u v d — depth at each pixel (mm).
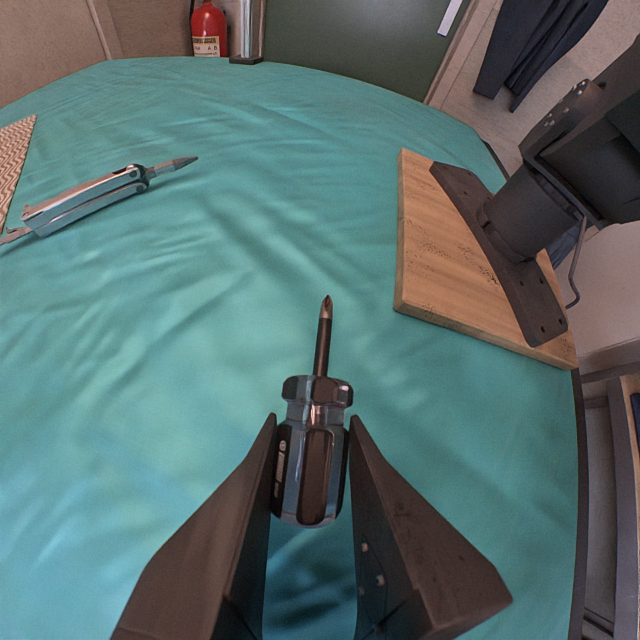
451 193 183
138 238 131
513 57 415
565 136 72
